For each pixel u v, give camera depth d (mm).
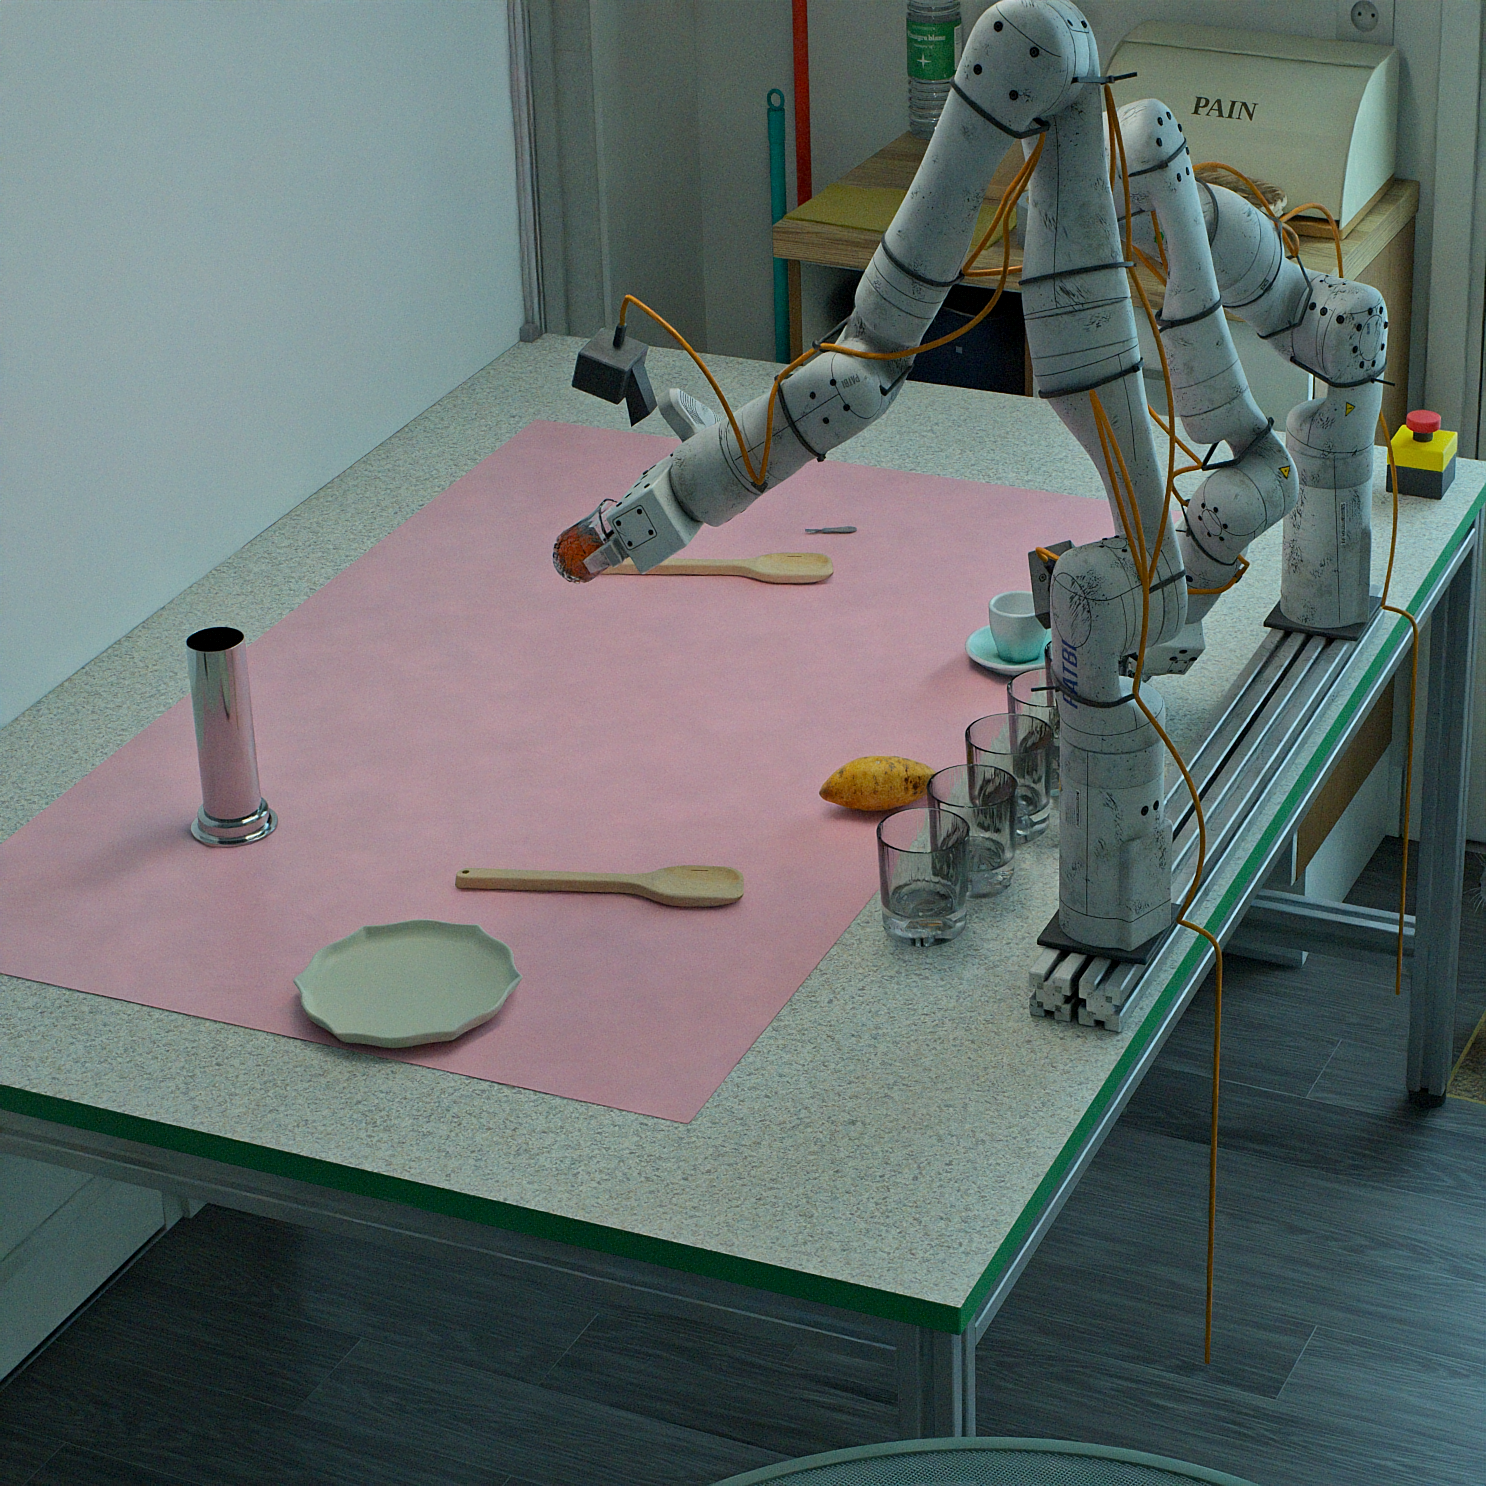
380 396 4242
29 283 3531
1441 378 4799
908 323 2981
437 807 3443
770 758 3520
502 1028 3086
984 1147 2914
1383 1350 4067
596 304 4932
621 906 3268
